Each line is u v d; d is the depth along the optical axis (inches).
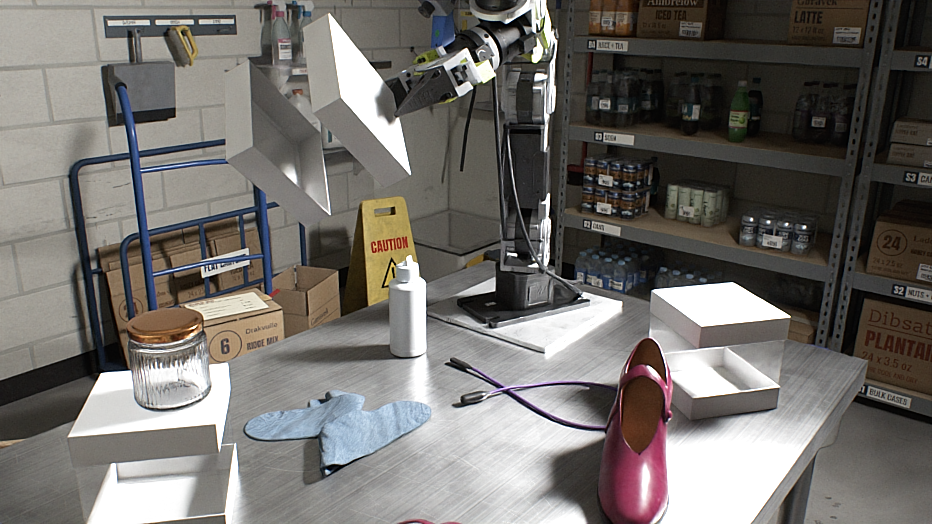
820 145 117.44
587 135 131.84
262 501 33.36
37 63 105.24
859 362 47.20
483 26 36.69
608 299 55.86
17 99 104.22
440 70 32.95
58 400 112.61
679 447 37.87
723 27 123.72
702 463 36.56
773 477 35.52
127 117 81.42
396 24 156.27
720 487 34.74
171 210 125.73
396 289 45.75
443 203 179.29
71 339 116.98
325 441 36.67
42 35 105.00
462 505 33.29
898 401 109.68
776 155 112.55
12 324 109.75
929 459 100.56
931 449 102.87
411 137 166.27
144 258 85.64
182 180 126.15
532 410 41.17
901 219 107.13
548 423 39.91
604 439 38.50
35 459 36.12
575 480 35.14
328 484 34.61
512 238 50.94
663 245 127.59
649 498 31.89
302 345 48.59
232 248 133.51
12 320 109.64
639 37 124.38
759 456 37.18
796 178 129.58
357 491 34.14
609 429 34.87
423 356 47.30
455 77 33.26
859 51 102.44
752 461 36.76
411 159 167.71
